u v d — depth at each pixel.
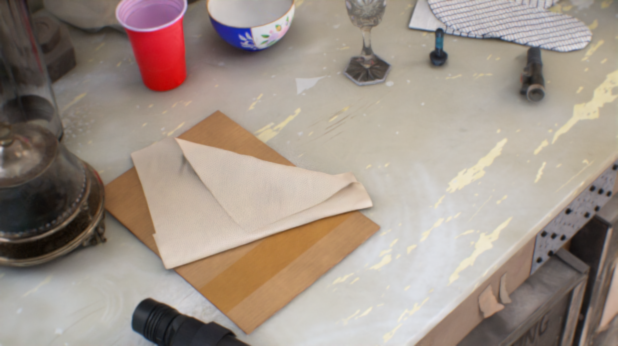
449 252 1.156
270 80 1.379
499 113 1.311
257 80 1.380
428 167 1.250
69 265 1.171
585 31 1.410
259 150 1.279
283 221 1.182
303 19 1.468
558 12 1.452
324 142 1.290
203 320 1.108
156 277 1.153
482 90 1.343
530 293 1.288
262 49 1.421
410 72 1.375
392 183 1.235
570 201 1.221
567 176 1.228
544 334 1.345
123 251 1.182
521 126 1.292
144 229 1.198
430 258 1.152
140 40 1.303
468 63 1.382
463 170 1.244
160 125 1.328
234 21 1.446
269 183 1.227
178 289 1.139
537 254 1.239
